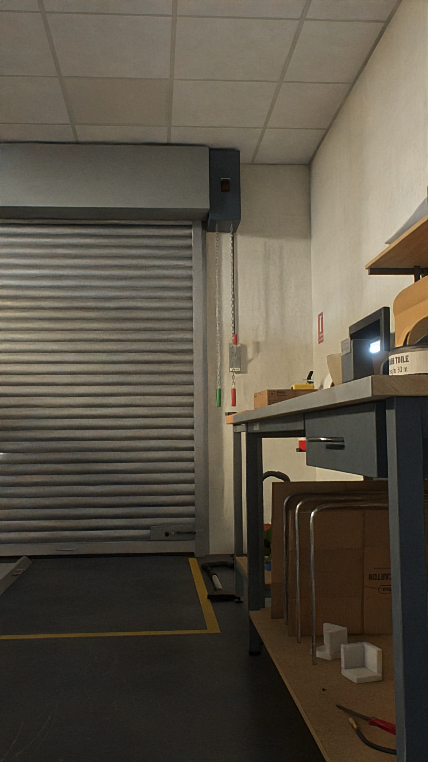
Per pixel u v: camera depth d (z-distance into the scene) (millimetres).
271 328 5127
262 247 5170
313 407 1376
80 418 4940
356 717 1650
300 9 3333
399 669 1022
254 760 1798
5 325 4948
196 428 4951
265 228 5183
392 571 1050
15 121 4476
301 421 1724
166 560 4741
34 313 4968
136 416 4960
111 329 4999
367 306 3820
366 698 1769
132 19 3398
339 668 1999
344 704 1731
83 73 3896
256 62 3800
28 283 4982
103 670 2507
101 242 5039
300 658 2093
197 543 4888
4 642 2866
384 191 3528
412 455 1035
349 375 1296
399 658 1021
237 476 3550
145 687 2332
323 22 3440
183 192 4795
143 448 4942
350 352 1289
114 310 5014
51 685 2360
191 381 5001
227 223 4938
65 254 5021
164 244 5073
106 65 3815
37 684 2371
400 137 3295
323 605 2317
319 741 1528
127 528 4896
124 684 2362
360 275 3947
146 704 2183
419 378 1014
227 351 5093
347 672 1916
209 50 3677
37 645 2819
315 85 4056
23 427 4900
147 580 4083
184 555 4899
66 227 5031
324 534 2302
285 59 3773
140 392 4972
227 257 5147
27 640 2891
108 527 4884
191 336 5027
